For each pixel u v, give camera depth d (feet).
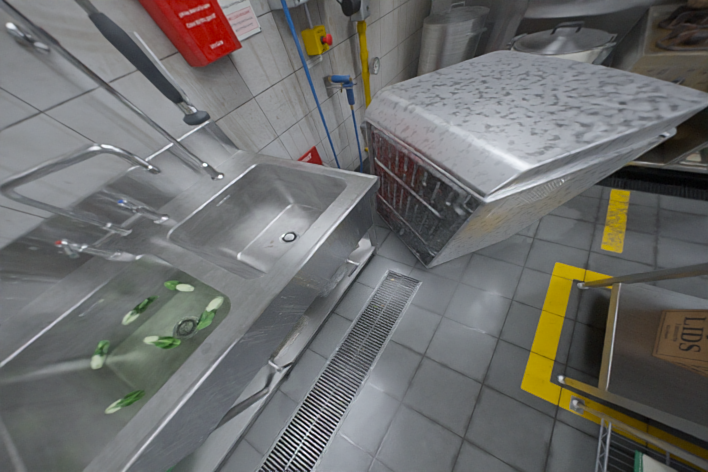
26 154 1.529
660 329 2.601
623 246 3.895
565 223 4.326
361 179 2.077
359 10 2.992
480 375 3.192
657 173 4.628
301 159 3.825
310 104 3.450
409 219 3.477
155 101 1.942
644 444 2.576
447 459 2.769
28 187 1.606
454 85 2.180
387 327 3.775
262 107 2.808
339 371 3.533
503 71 2.178
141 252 2.003
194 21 1.751
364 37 3.341
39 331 1.688
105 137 1.800
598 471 2.519
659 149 4.223
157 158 2.107
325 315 3.455
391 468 2.804
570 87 1.835
